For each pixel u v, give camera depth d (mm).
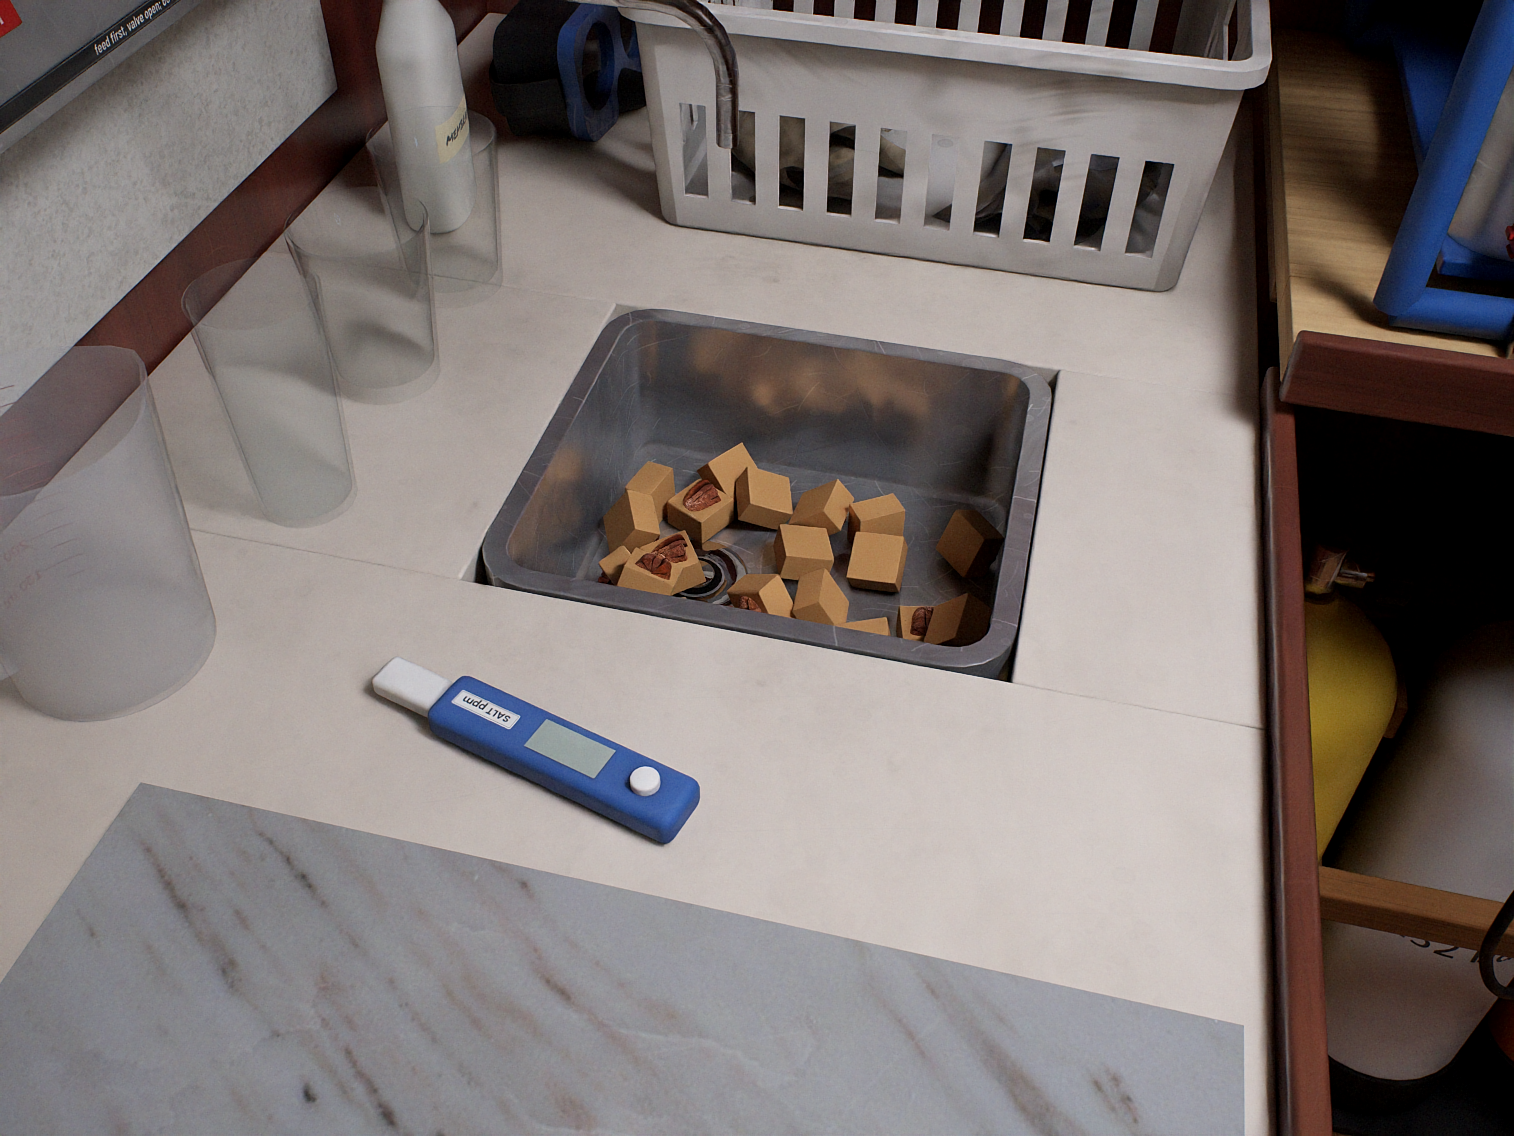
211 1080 479
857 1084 480
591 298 833
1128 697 612
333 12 901
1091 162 880
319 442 732
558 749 567
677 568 741
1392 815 1170
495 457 725
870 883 542
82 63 574
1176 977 515
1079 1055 489
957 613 716
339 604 647
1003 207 823
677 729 596
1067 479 717
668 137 843
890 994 505
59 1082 478
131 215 714
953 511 840
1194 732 598
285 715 599
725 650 629
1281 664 606
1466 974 1205
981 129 791
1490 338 707
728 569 800
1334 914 1074
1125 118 765
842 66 783
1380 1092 1352
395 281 843
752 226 875
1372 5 932
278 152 866
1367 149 862
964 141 798
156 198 731
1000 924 530
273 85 819
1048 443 739
